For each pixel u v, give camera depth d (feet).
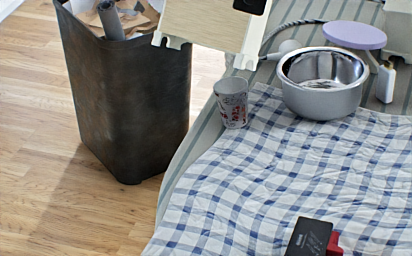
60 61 9.834
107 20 6.828
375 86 3.951
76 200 7.758
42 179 8.022
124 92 7.213
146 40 6.997
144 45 7.031
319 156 3.509
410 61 4.099
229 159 3.499
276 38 4.346
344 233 3.120
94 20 7.312
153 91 7.369
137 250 7.198
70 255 7.163
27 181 8.001
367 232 3.122
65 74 9.592
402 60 4.141
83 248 7.230
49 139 8.556
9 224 7.502
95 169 8.135
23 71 9.663
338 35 3.984
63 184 7.954
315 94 3.594
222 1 2.787
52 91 9.301
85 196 7.803
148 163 7.823
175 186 3.361
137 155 7.687
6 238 7.352
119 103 7.290
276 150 3.549
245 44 2.766
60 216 7.578
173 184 3.379
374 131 3.647
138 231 7.395
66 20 7.479
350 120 3.719
